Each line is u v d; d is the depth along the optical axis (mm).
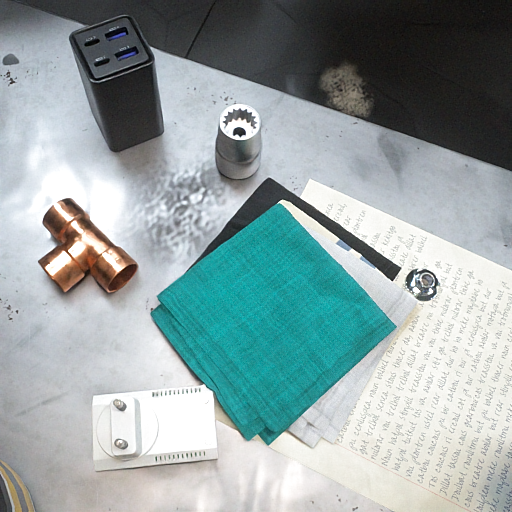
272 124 433
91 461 348
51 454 349
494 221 415
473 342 384
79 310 379
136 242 397
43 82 436
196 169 418
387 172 424
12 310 377
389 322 365
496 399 372
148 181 413
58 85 436
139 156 419
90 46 358
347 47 1521
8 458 347
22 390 360
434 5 1582
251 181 417
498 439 364
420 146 433
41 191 406
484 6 1590
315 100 1460
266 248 380
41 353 368
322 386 356
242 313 366
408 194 419
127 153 419
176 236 400
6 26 452
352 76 1490
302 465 353
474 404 371
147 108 391
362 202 415
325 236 392
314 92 1468
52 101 431
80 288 384
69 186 408
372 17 1558
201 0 1549
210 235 401
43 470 345
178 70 446
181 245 398
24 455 348
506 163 1426
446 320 388
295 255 379
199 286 371
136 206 406
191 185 413
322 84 1478
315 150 428
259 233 381
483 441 363
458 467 357
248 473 350
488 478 356
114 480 345
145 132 413
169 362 370
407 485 352
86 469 347
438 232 410
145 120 401
